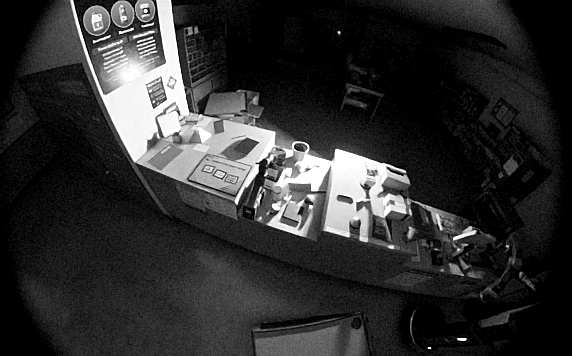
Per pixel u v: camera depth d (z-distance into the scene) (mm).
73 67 768
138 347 1197
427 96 7136
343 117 4500
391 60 9074
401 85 7881
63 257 1557
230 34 8014
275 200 1543
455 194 3071
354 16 10310
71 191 2268
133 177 1735
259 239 1719
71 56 734
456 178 3436
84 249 1730
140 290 1611
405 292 1837
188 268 1895
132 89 1188
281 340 784
